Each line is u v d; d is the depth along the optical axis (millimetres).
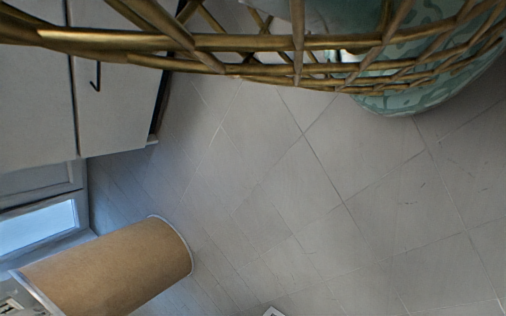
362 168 791
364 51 487
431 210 751
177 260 1680
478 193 664
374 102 548
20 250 2202
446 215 737
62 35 124
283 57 393
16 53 585
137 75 839
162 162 1343
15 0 510
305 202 984
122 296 1412
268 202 1091
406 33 198
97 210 2298
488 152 607
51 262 1245
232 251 1467
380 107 550
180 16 243
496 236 698
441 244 792
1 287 2238
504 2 238
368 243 935
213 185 1224
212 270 1742
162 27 118
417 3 429
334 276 1130
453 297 873
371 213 861
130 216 1973
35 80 658
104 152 1054
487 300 815
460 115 596
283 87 781
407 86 444
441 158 665
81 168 1841
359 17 364
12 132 737
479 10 214
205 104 977
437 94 489
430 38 444
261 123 892
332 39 179
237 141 995
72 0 567
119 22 667
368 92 450
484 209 677
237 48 160
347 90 408
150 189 1572
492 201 658
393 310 1056
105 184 1887
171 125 1145
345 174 832
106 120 917
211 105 964
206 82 919
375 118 694
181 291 2314
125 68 790
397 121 671
